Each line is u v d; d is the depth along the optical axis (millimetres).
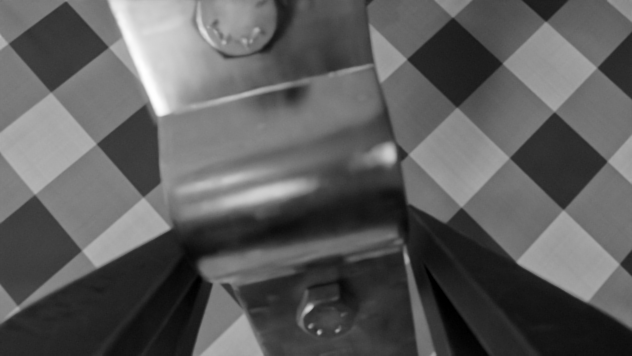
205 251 81
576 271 211
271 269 89
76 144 214
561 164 221
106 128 216
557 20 238
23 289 199
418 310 204
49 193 208
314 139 76
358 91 78
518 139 223
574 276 210
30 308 67
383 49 231
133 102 219
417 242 110
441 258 94
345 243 83
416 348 121
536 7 239
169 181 78
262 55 78
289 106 79
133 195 210
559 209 217
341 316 104
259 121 79
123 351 65
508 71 231
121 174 212
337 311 104
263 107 80
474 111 225
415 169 218
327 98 79
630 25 239
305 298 105
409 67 229
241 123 79
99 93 219
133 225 207
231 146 78
